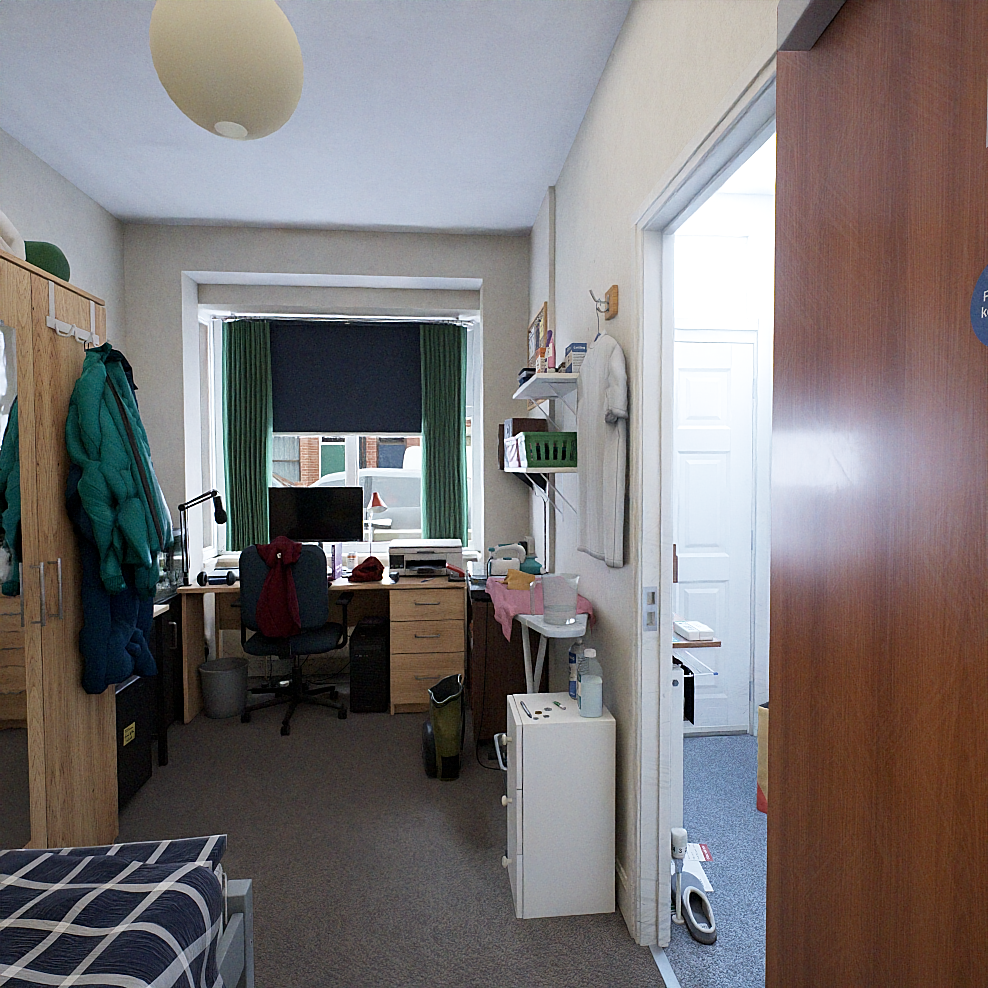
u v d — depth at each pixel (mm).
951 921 537
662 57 1570
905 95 596
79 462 1857
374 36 1950
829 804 738
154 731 3049
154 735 2867
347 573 3657
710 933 1790
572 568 2657
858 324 675
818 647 763
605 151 2100
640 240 1720
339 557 3581
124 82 2178
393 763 2891
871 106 650
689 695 2006
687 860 2168
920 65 574
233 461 3888
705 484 3122
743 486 3137
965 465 520
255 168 2808
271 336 4000
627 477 1843
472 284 3742
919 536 577
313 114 2380
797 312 815
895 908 614
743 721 3180
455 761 2694
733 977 1674
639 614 1757
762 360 3107
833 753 729
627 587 1888
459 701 2737
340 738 3160
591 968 1706
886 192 625
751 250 3098
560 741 1885
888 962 626
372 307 3811
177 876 1149
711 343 3095
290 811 2490
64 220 2884
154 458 3487
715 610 3150
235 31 1405
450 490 4030
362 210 3270
